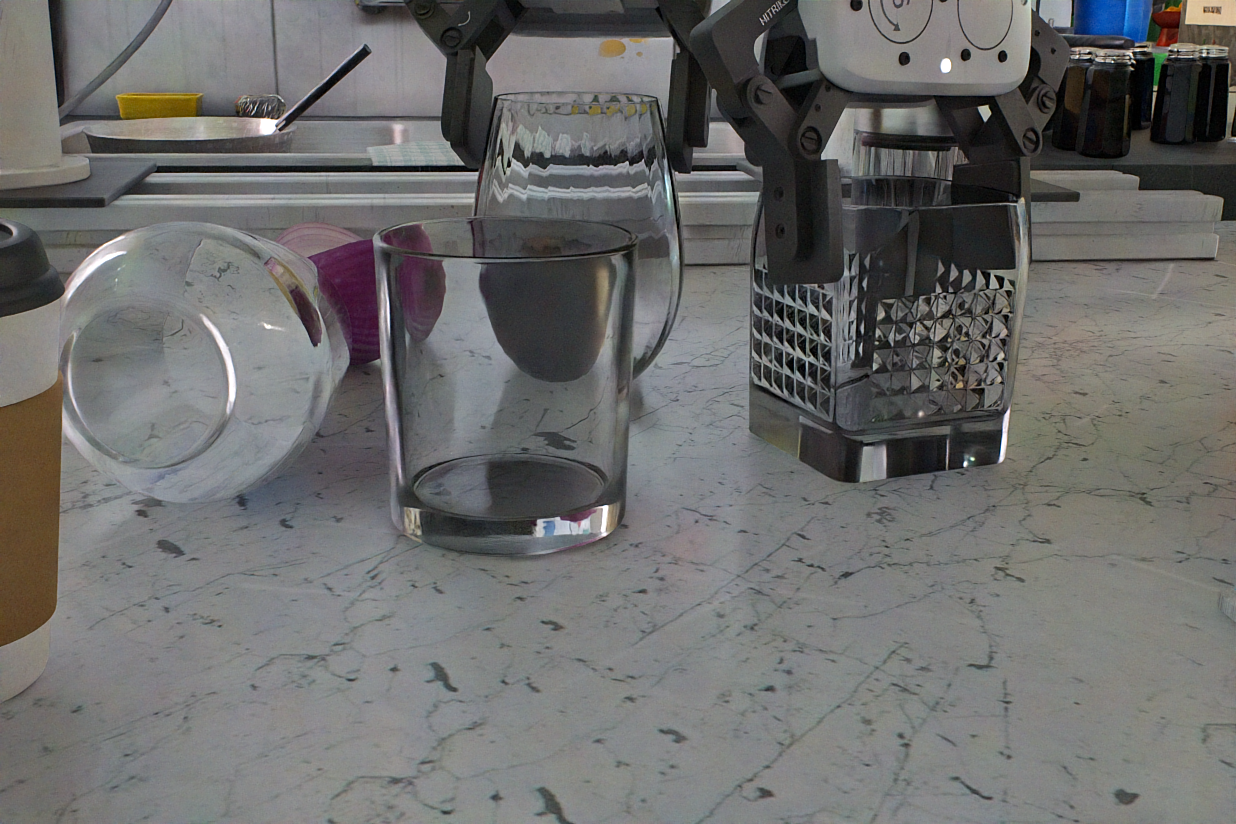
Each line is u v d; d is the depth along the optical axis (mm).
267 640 366
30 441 314
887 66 465
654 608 388
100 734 318
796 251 465
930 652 364
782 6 458
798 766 309
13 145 841
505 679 347
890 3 461
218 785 299
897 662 359
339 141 2031
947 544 437
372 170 1557
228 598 390
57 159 876
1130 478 500
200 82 2109
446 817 288
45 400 317
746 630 375
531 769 307
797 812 292
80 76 2084
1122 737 324
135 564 412
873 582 408
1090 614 388
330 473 493
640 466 505
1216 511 469
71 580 401
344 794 296
